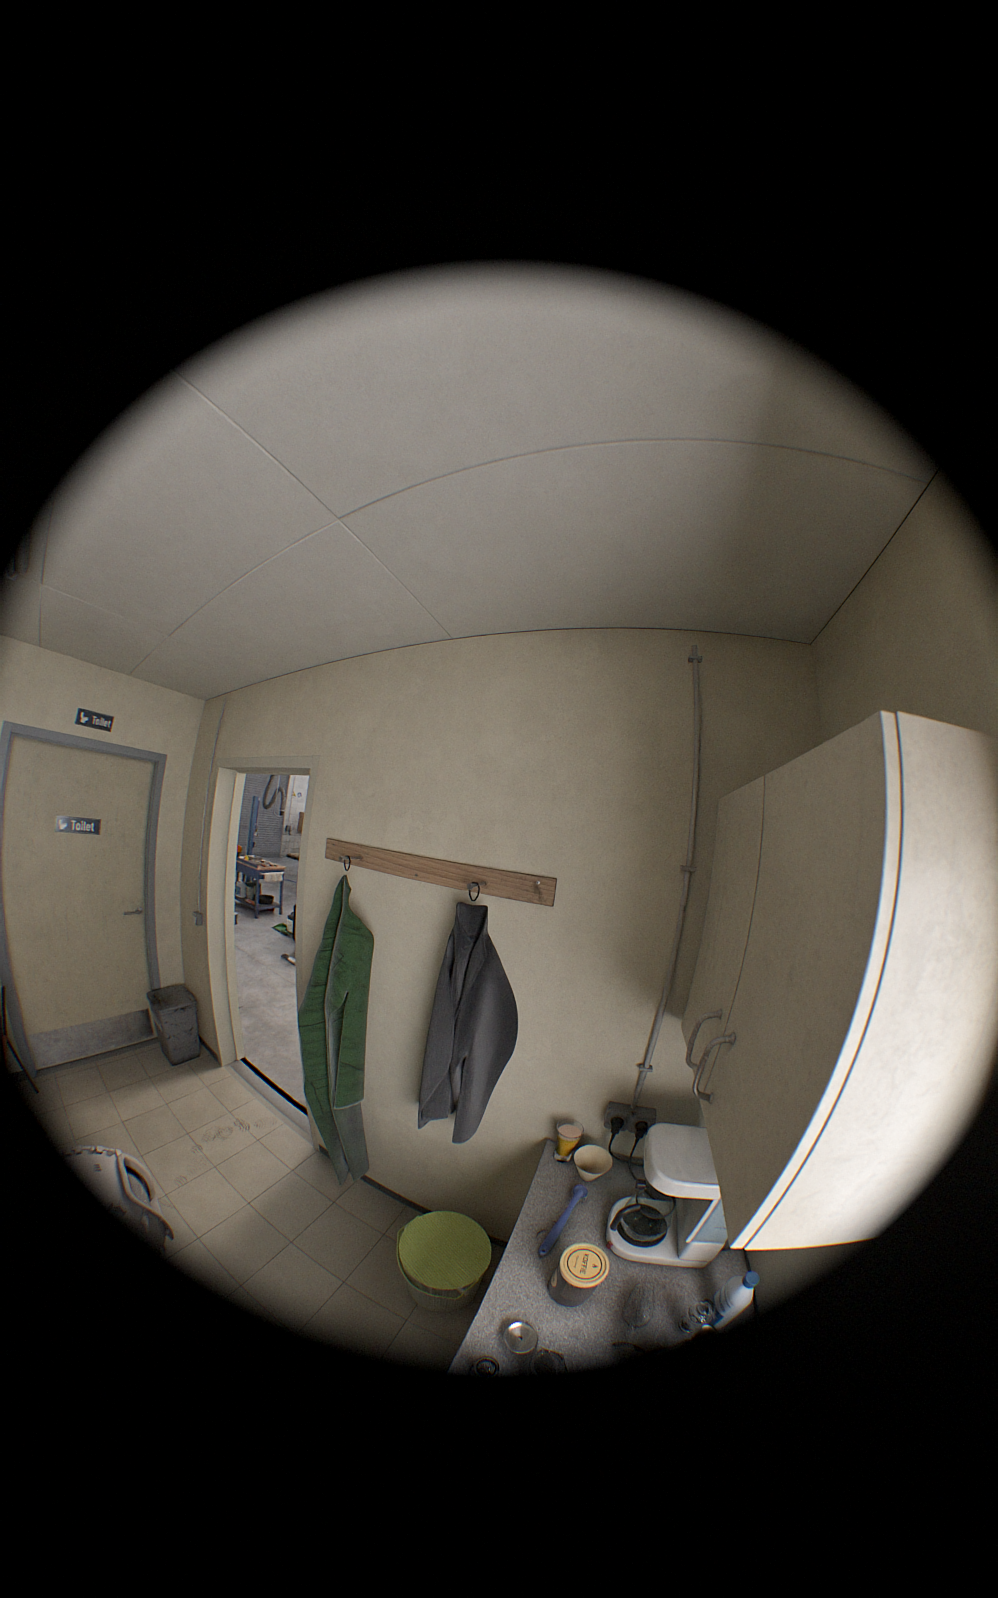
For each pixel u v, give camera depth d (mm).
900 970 166
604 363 220
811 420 190
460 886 1014
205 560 604
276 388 225
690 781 836
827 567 449
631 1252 394
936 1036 136
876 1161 130
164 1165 693
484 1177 909
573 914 913
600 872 899
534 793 979
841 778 260
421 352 215
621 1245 418
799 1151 171
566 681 974
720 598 682
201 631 976
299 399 258
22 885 785
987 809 138
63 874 1036
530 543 640
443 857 1061
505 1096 922
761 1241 153
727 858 650
